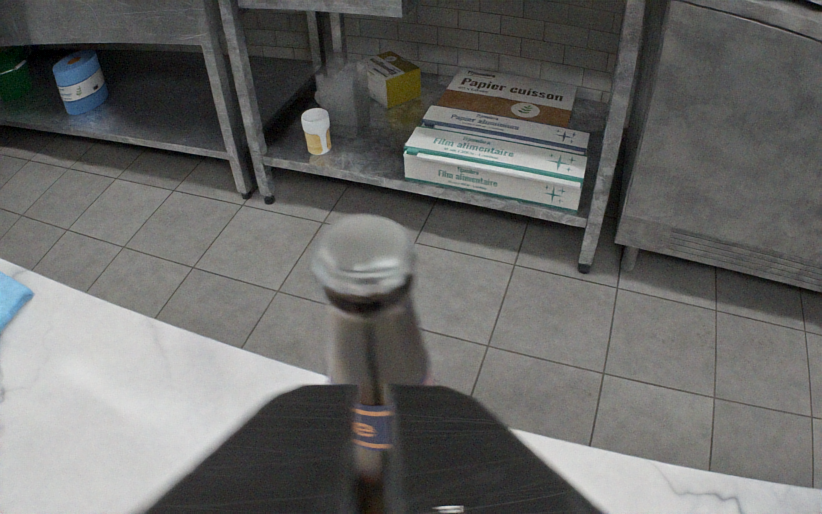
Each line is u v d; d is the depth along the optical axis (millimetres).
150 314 1603
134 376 386
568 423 1340
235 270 1718
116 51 2500
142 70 2309
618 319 1552
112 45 2546
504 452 87
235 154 1809
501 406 1382
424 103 1959
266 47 2301
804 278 1418
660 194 1368
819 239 1267
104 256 1777
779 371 1396
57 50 2630
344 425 93
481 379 1438
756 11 980
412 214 1869
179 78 2218
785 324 1505
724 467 1222
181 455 344
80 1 1553
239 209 1913
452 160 1557
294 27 2194
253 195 1962
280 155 1774
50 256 1786
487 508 73
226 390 379
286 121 2283
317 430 91
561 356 1476
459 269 1698
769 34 1000
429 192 1659
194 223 1873
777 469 1198
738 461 1228
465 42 2019
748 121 1151
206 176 2051
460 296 1627
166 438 353
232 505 71
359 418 152
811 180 1175
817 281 1407
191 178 2047
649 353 1468
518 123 1699
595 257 1717
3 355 396
